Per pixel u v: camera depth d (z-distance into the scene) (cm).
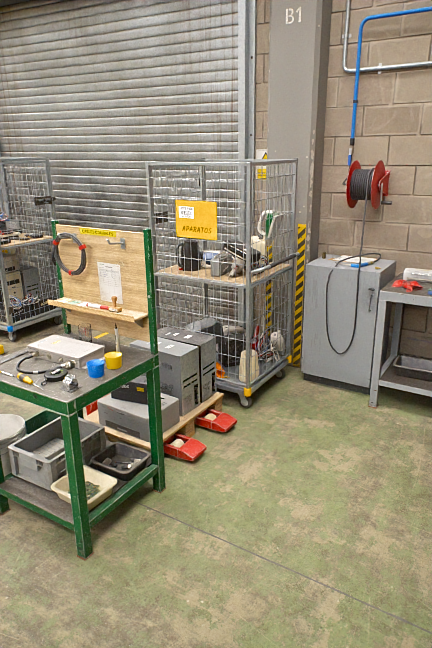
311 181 383.4
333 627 202.1
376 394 363.0
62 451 277.0
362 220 391.2
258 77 401.8
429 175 358.3
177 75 431.2
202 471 297.7
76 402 214.1
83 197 526.1
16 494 253.5
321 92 369.4
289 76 368.3
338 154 386.5
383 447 319.4
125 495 254.4
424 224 369.6
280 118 380.3
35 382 227.4
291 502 271.3
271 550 239.7
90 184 517.0
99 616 207.9
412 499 273.0
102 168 502.6
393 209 377.1
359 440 327.0
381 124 365.2
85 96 487.4
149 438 299.7
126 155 482.3
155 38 431.6
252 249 328.6
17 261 481.8
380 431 337.0
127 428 306.8
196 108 430.0
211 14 400.5
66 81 494.2
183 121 439.9
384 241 387.0
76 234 260.2
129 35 443.7
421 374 355.6
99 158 500.3
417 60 342.8
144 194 484.8
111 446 280.0
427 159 356.2
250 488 282.6
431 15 332.0
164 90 441.0
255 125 413.7
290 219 398.8
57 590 220.3
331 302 374.8
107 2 446.6
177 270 371.6
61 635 200.4
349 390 393.2
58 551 241.1
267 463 304.4
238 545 242.9
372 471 296.2
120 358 239.9
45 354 250.2
